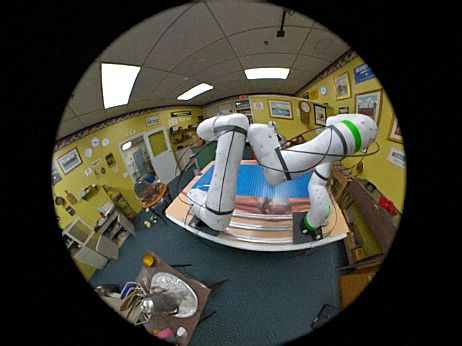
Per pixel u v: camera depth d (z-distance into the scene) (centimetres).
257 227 49.6
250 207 68.0
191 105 333.4
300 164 20.7
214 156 244.6
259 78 142.8
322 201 24.4
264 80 151.2
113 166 84.8
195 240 109.9
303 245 28.3
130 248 56.7
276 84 162.6
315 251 45.6
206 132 37.7
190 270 62.4
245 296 28.4
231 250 92.9
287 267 48.3
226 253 89.4
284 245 34.7
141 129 153.3
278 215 52.2
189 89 166.6
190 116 350.7
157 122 203.2
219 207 31.5
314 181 35.9
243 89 246.2
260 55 44.8
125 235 72.1
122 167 114.4
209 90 219.4
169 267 27.1
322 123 87.2
